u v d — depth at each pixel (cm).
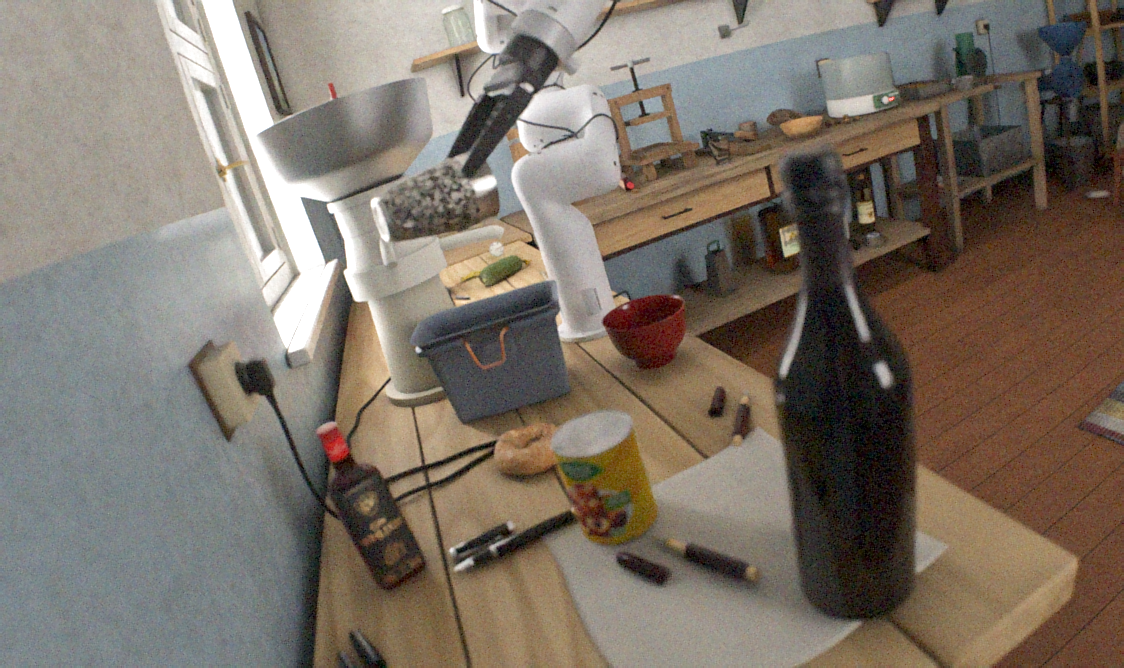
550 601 51.4
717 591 46.9
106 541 32.3
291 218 175.0
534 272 157.3
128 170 54.9
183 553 41.1
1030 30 332.3
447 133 248.7
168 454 45.1
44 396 31.2
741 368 80.0
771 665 38.8
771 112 264.0
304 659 54.0
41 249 35.5
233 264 83.9
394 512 57.3
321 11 220.8
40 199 36.8
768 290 257.1
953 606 37.7
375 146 83.6
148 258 54.2
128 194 53.4
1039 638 101.7
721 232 298.1
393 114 84.2
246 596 48.4
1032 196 328.3
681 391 79.2
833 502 35.9
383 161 86.7
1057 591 36.6
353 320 168.8
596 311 104.3
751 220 301.5
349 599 58.3
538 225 100.3
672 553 52.5
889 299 264.5
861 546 36.4
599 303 104.3
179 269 61.8
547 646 46.6
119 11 62.4
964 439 165.3
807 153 31.6
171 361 52.2
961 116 328.9
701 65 273.6
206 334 63.8
